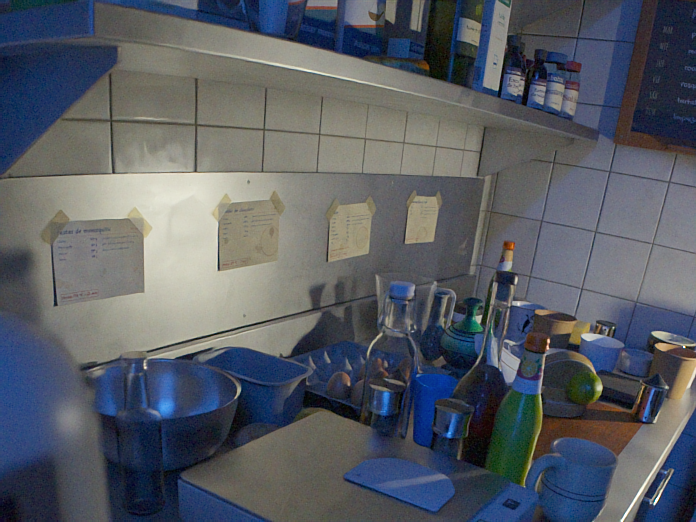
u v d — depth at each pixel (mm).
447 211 1572
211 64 639
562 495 786
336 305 1329
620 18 1372
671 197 1476
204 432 794
